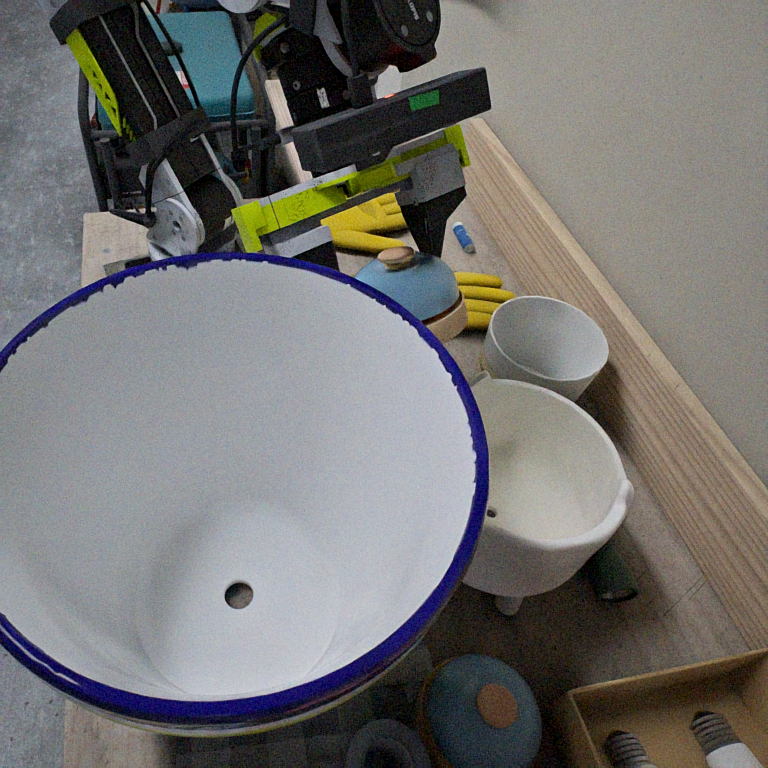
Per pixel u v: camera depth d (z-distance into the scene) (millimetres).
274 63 417
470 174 887
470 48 886
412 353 386
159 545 537
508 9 779
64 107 2854
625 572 518
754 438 505
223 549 539
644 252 600
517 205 775
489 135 841
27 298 2037
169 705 241
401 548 386
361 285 403
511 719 420
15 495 354
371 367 419
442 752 436
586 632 516
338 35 380
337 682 247
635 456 617
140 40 573
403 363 394
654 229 584
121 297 411
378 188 464
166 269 416
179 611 504
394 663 273
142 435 476
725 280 513
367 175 430
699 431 533
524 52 756
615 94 612
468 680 443
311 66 417
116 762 450
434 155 461
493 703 426
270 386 480
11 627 260
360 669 250
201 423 501
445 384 361
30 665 251
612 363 634
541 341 670
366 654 254
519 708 432
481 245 844
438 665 480
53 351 388
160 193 620
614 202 633
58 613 334
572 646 508
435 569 299
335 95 421
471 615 523
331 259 445
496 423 555
